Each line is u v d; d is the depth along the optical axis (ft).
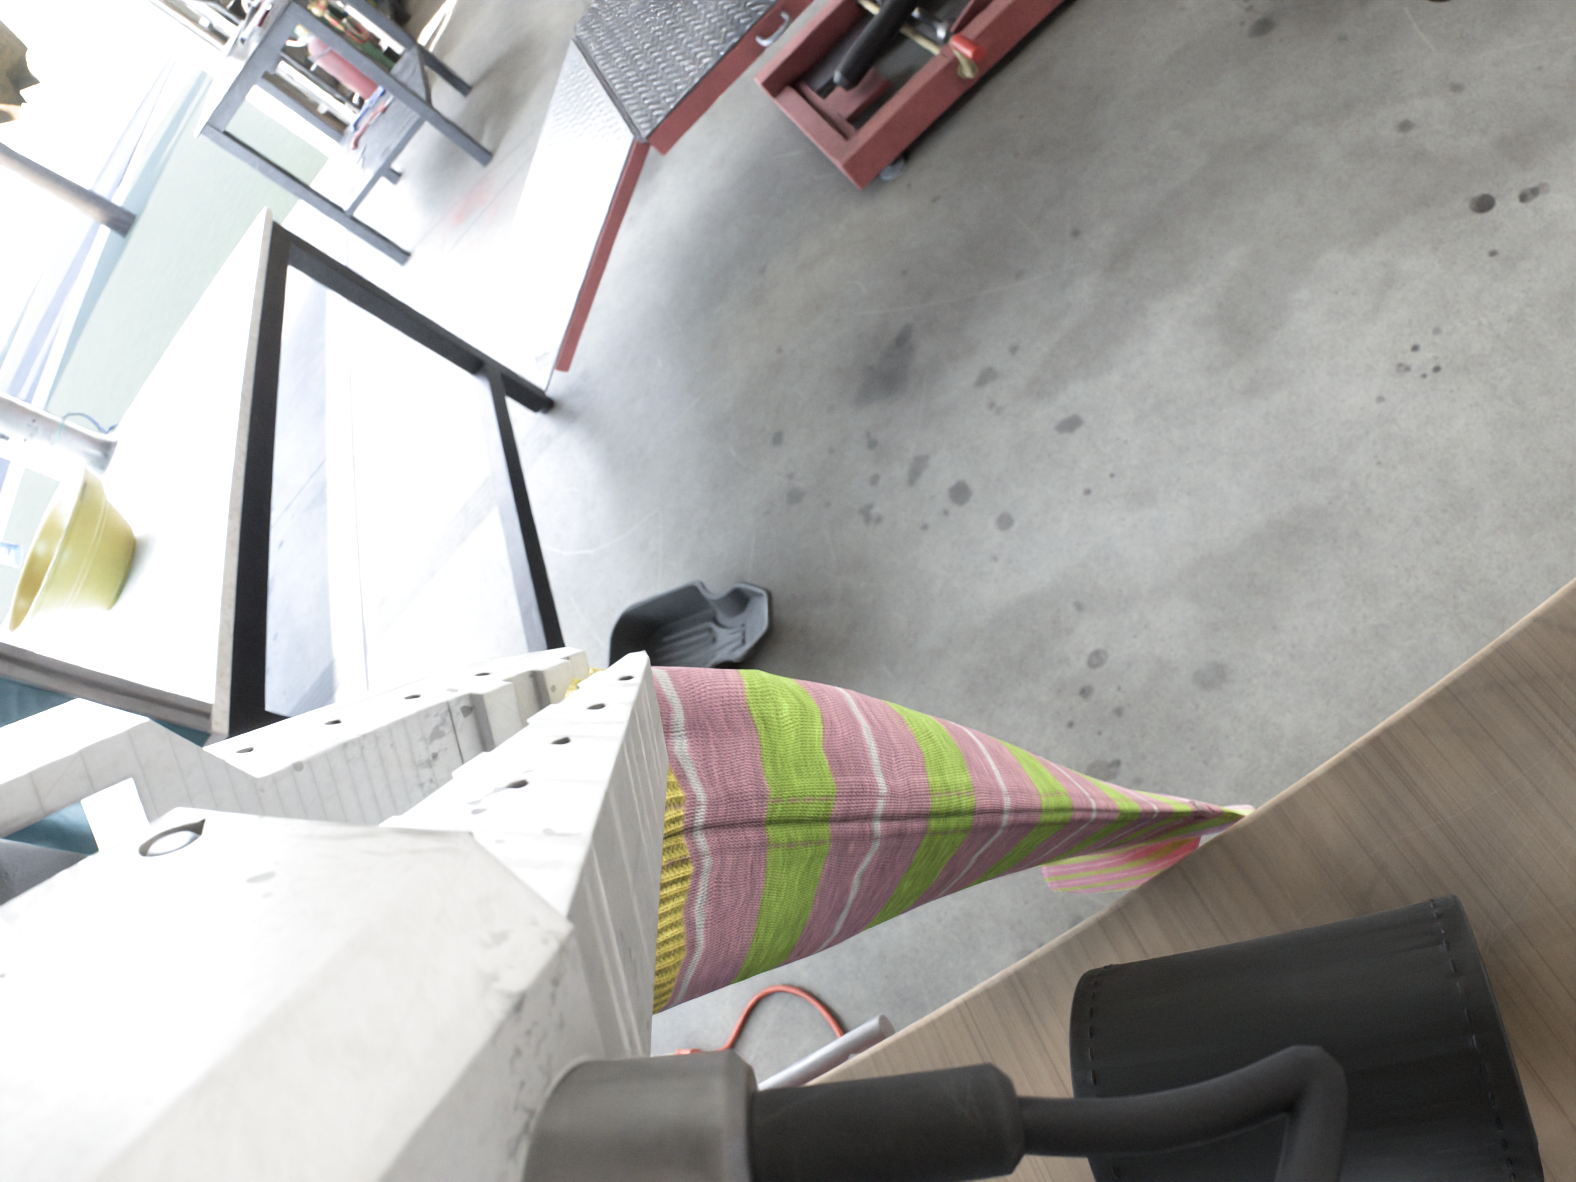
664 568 5.898
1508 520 3.074
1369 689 3.195
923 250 5.481
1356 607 3.322
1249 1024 0.362
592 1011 0.174
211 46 13.140
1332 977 0.356
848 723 0.471
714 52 4.779
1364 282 3.722
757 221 6.669
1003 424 4.663
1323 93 4.145
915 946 3.942
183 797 0.237
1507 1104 0.293
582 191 5.681
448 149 11.825
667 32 5.252
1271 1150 0.338
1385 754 0.707
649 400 6.681
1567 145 3.324
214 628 3.388
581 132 5.814
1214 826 0.833
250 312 4.855
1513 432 3.155
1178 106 4.672
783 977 4.287
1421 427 3.383
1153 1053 0.380
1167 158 4.601
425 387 9.309
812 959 4.229
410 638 7.637
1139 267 4.480
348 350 11.291
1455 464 3.257
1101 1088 0.385
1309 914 0.700
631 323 7.227
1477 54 3.696
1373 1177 0.320
